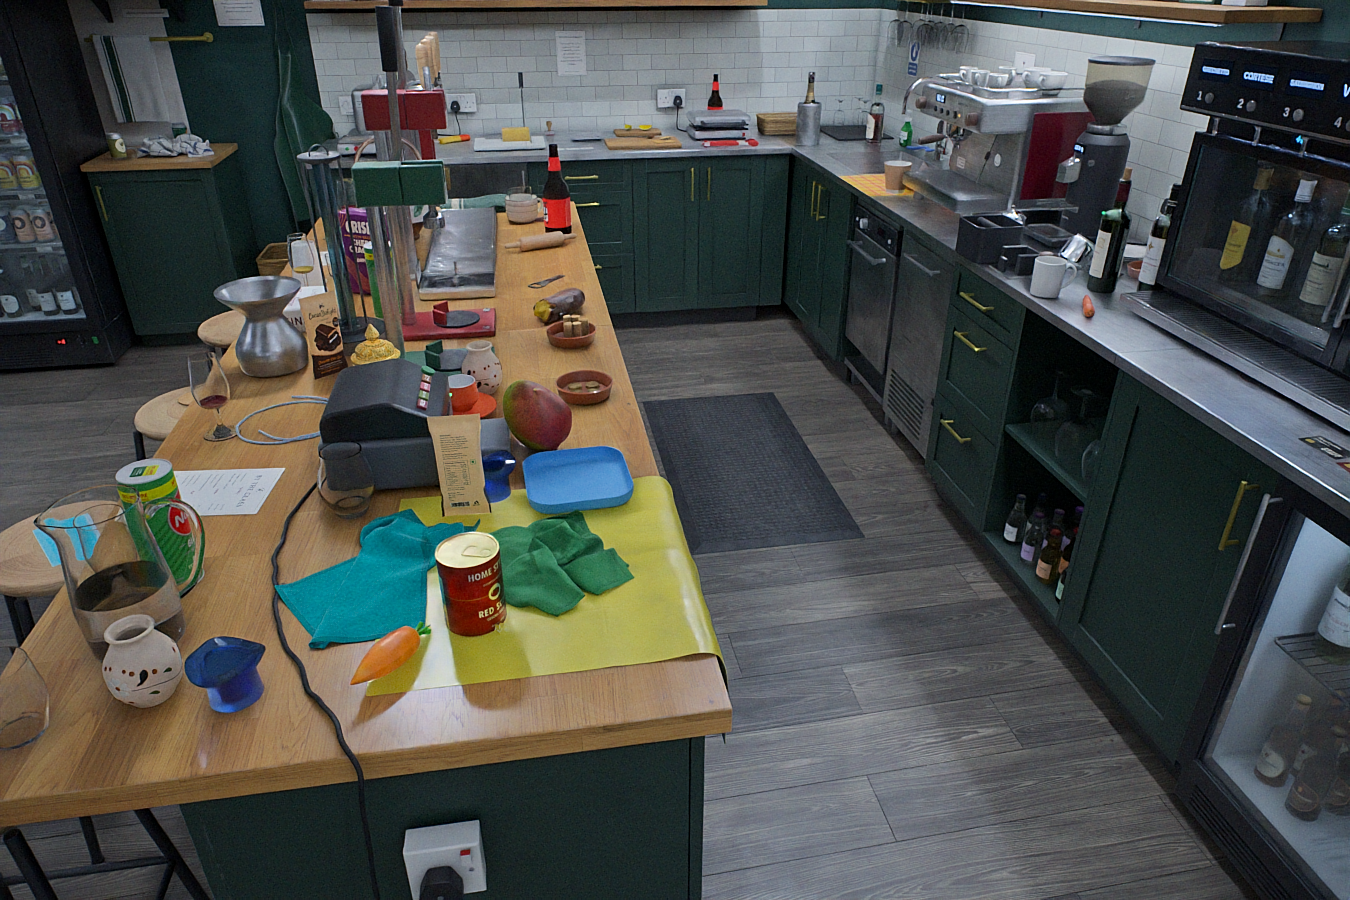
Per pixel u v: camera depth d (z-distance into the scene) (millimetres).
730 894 1902
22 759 998
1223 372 2012
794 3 4750
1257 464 1764
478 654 1148
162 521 1212
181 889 1912
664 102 4834
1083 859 1976
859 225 3795
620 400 1814
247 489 1506
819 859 1976
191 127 4545
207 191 4260
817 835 2030
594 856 1163
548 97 4752
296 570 1308
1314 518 1629
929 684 2454
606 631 1186
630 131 4754
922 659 2542
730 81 4869
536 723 1045
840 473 3464
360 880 1111
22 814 963
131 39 4245
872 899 1892
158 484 1192
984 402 2831
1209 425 1840
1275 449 1695
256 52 4439
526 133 4454
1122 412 2156
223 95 4503
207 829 1030
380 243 1789
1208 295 2199
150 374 4294
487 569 1142
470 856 1049
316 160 1844
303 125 4603
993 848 2000
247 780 993
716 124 4508
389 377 1509
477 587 1144
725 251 4686
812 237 4371
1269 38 2401
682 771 1117
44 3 3958
